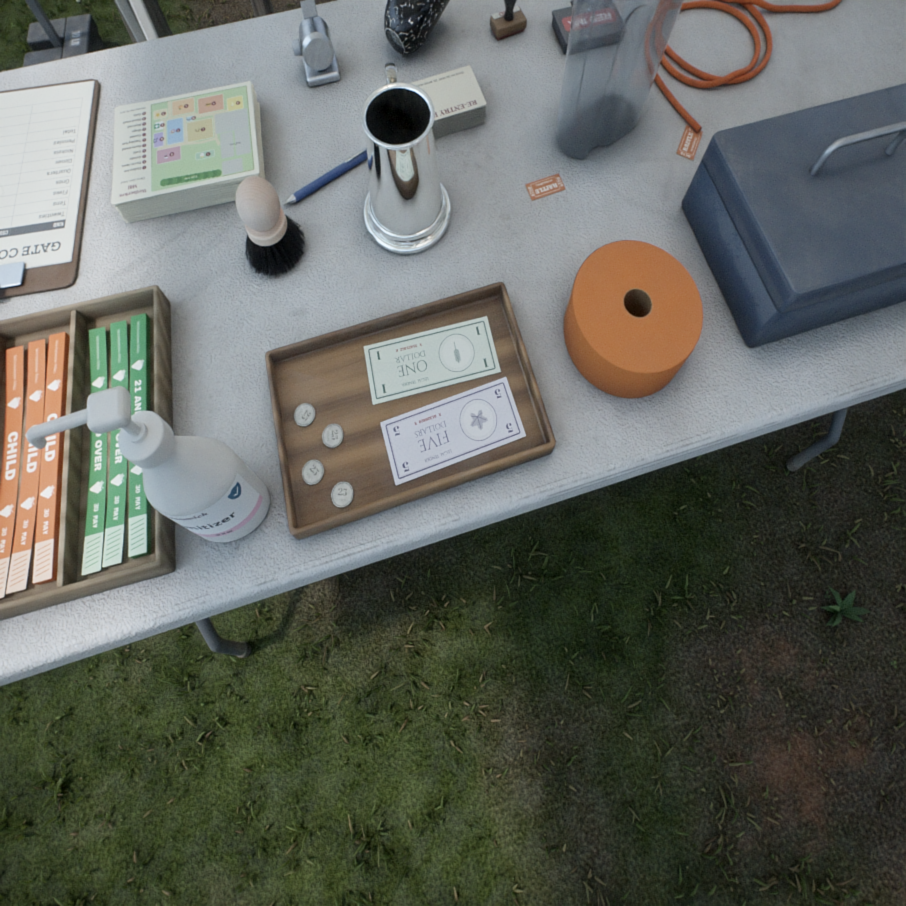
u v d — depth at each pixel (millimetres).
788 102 724
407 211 599
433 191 602
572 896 1046
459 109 684
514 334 586
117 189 633
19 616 501
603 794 1104
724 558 1265
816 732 1140
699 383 583
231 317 610
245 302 616
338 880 1054
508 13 747
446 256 638
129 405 344
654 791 1106
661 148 696
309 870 1059
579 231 651
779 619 1219
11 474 540
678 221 657
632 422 567
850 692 1169
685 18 781
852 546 1275
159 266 633
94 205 663
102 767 1118
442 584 1244
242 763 1121
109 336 594
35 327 588
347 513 511
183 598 506
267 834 1079
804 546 1275
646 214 660
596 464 552
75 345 570
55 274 624
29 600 477
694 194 631
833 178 558
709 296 620
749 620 1219
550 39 765
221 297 619
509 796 1102
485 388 573
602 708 1157
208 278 627
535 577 1249
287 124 709
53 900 1042
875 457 1350
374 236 638
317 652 1194
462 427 557
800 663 1188
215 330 604
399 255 639
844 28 774
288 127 707
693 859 1067
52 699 1161
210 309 613
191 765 1120
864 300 575
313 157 690
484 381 576
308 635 1206
